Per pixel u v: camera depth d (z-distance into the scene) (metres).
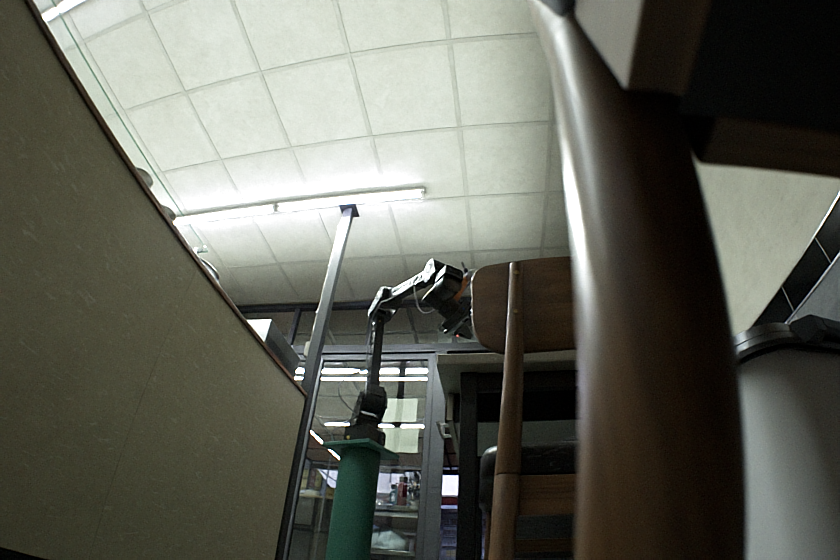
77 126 0.917
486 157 2.870
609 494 0.070
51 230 0.858
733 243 1.544
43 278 0.835
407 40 2.254
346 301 4.344
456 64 2.352
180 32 2.206
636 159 0.094
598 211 0.097
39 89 0.783
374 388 1.357
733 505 0.060
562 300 0.775
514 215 3.271
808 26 0.072
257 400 1.833
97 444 0.957
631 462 0.068
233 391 1.652
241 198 3.309
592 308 0.090
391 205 3.289
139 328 1.164
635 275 0.082
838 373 0.291
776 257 1.248
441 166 2.963
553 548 1.146
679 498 0.061
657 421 0.069
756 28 0.076
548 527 0.695
